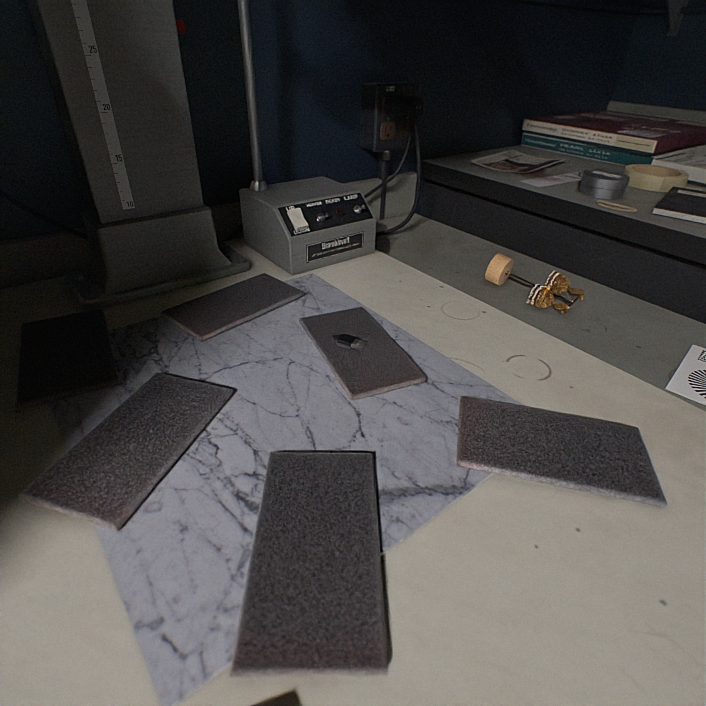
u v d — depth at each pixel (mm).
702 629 266
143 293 568
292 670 233
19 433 377
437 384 442
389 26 785
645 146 916
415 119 767
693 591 284
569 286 679
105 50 462
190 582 276
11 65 523
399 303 581
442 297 598
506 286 709
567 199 754
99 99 477
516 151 1044
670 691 240
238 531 305
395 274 652
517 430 383
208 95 662
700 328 621
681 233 638
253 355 472
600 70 1207
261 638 245
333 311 553
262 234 665
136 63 482
